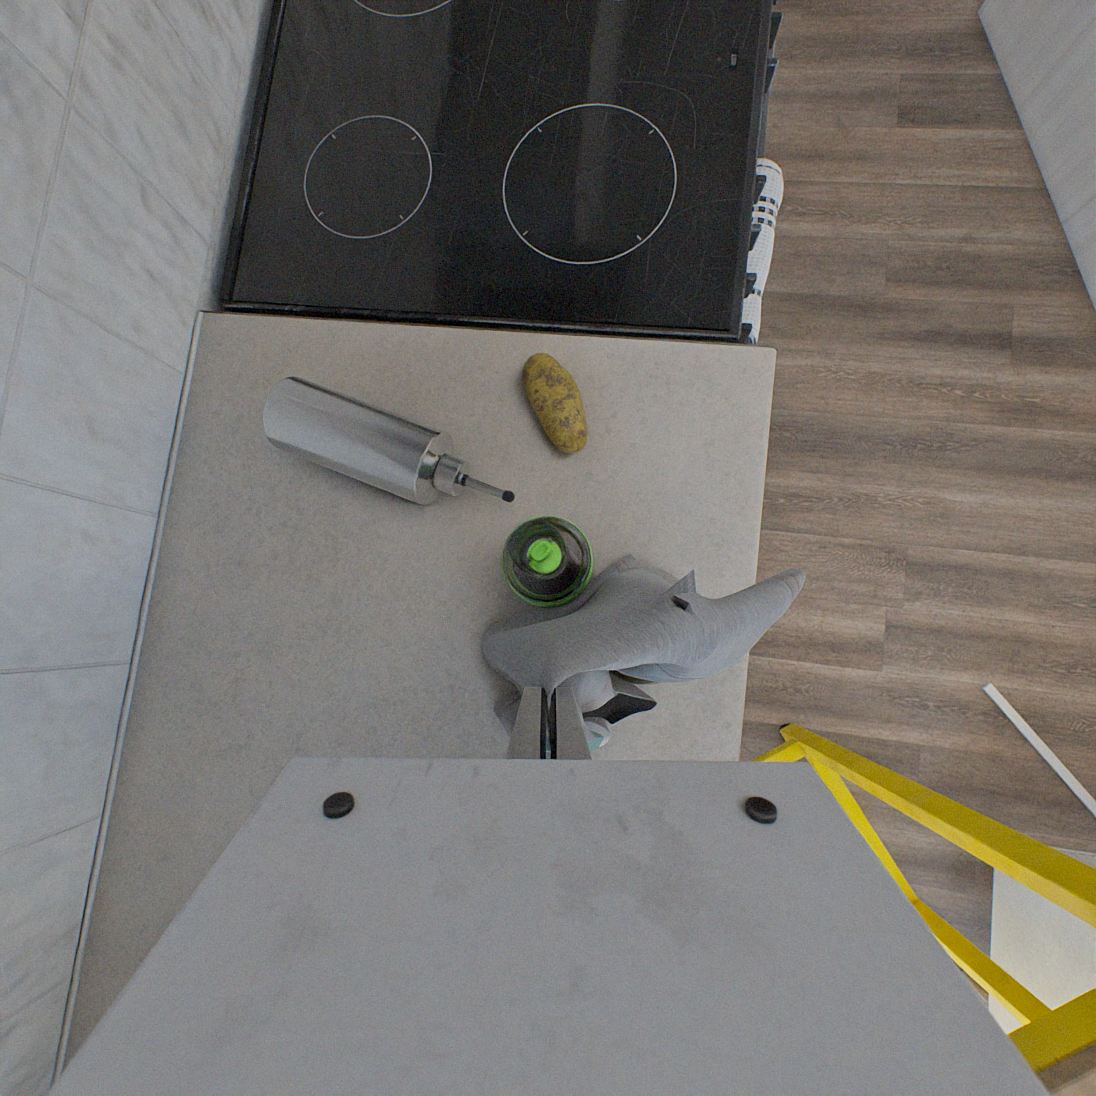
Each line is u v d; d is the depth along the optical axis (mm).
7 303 376
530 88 548
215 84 534
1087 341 1316
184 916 83
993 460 1312
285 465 520
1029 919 998
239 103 577
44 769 441
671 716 459
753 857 93
